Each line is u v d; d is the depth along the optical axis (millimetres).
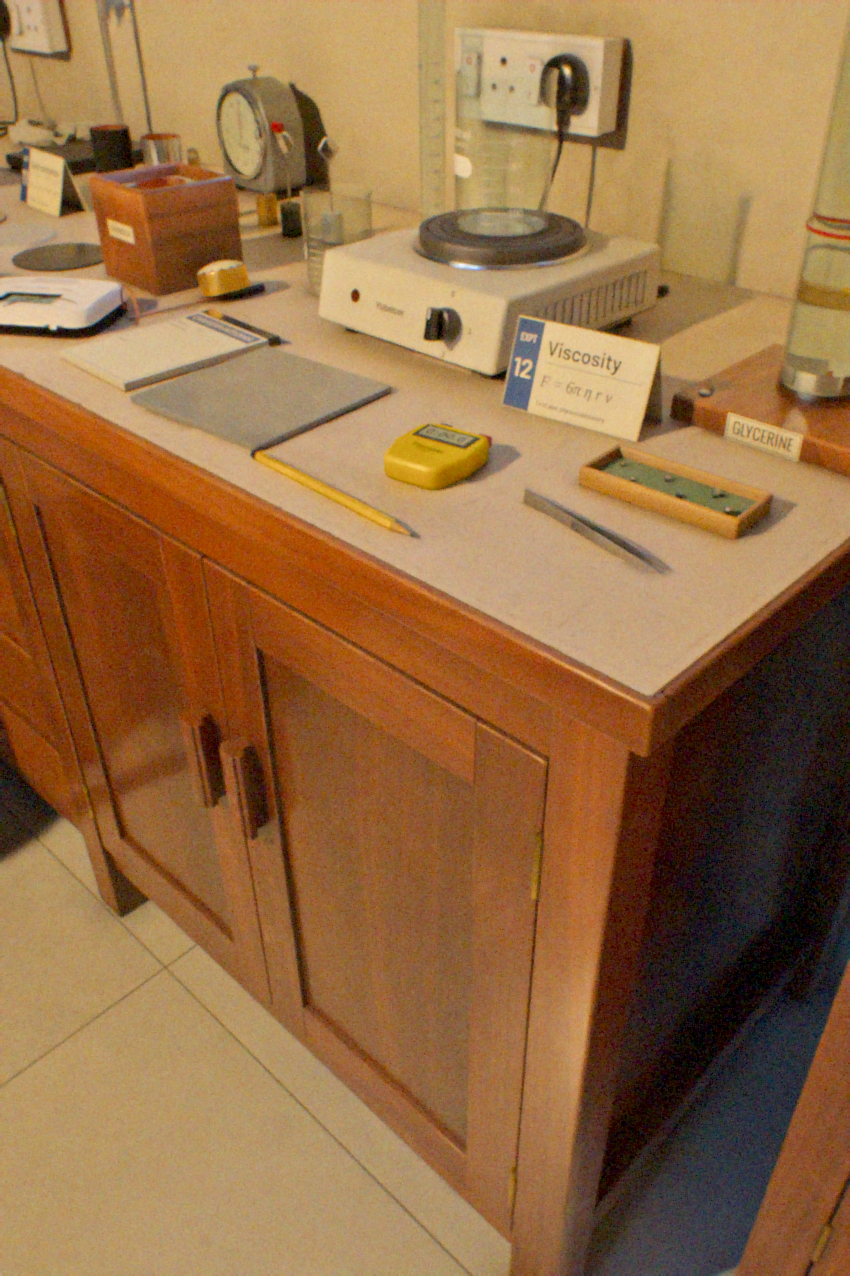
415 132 1297
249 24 1419
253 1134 1224
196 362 885
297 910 1037
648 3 1023
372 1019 1022
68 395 845
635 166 1107
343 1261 1109
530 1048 801
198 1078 1282
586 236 968
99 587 1037
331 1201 1160
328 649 764
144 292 1069
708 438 772
